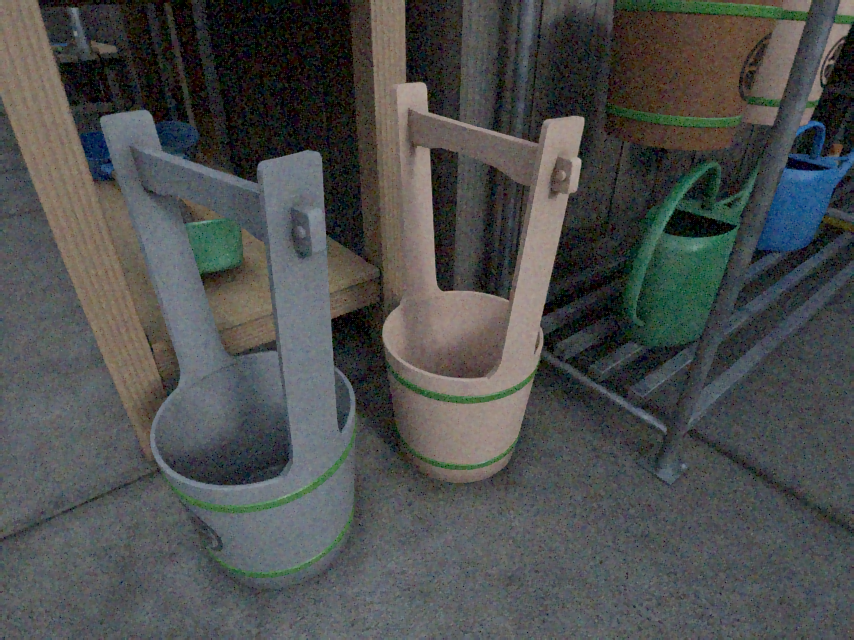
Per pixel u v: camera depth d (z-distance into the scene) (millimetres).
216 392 655
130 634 559
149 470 768
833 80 1754
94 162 1305
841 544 659
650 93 689
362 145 822
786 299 1234
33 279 1295
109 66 2699
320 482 533
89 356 1011
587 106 950
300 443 480
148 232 529
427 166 705
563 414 882
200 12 1519
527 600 603
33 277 1304
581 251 1157
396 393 712
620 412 887
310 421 475
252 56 1316
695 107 675
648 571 634
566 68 870
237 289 845
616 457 798
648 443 824
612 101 755
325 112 1103
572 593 610
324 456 520
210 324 616
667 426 753
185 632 564
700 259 791
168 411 584
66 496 720
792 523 690
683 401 703
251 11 1229
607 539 674
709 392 781
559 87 880
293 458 485
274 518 523
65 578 613
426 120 630
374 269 910
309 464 506
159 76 2650
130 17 2403
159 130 1464
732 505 718
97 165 1315
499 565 642
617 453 805
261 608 591
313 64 1076
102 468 766
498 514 708
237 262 847
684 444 821
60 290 1245
